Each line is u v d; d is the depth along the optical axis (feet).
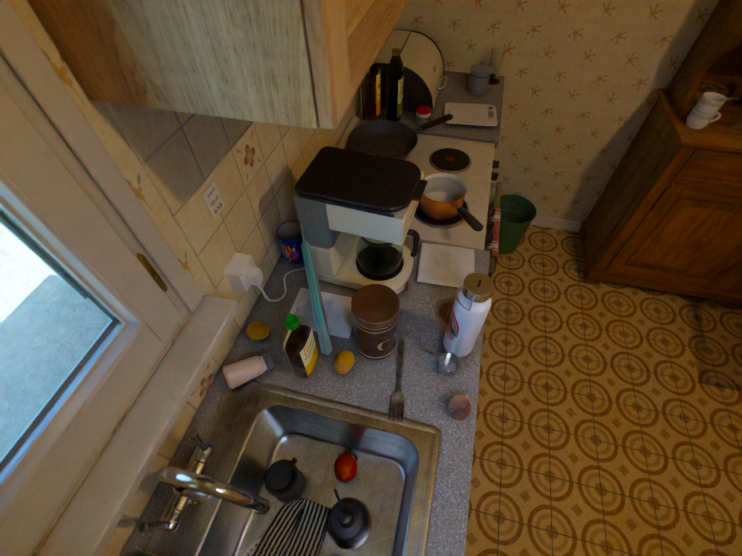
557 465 5.206
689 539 4.672
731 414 5.601
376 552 2.690
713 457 5.243
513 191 7.629
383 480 2.973
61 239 1.520
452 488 2.441
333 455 3.091
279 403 2.790
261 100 1.369
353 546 2.614
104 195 1.729
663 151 5.209
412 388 2.856
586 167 6.856
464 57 5.948
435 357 3.012
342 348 3.071
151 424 2.074
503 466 5.206
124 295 1.875
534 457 5.272
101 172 1.662
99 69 1.438
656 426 5.509
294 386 2.878
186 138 2.140
